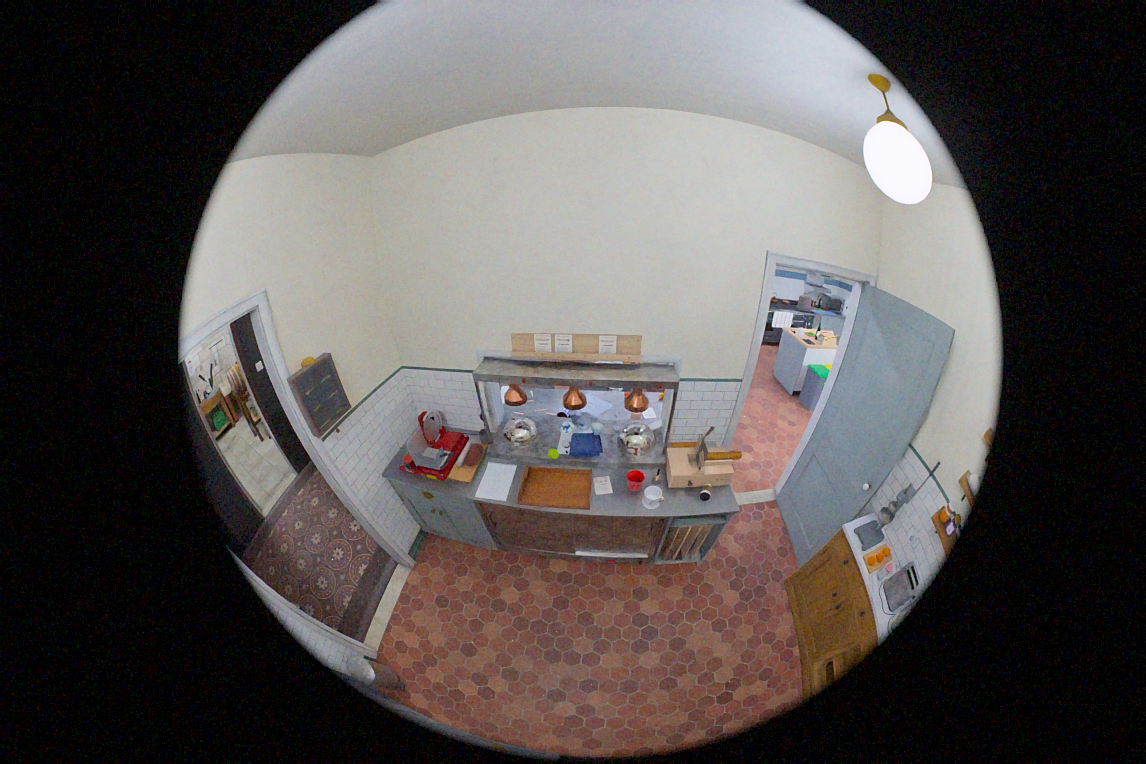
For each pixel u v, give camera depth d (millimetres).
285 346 860
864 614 509
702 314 1545
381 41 260
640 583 1704
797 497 1899
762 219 1272
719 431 1894
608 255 1451
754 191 1212
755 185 1196
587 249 1445
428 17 248
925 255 764
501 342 1724
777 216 1250
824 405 1801
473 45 461
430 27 298
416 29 281
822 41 201
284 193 659
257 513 1218
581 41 521
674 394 1557
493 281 1557
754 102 784
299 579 986
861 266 1270
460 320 1680
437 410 1856
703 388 1748
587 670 1053
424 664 864
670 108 1053
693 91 826
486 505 1596
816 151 1023
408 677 691
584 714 699
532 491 1572
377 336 1603
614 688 908
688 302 1523
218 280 380
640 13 356
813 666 560
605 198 1321
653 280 1489
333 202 1029
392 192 1329
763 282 1414
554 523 1609
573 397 1681
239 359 1399
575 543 1764
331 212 1037
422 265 1536
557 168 1266
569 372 1619
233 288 488
